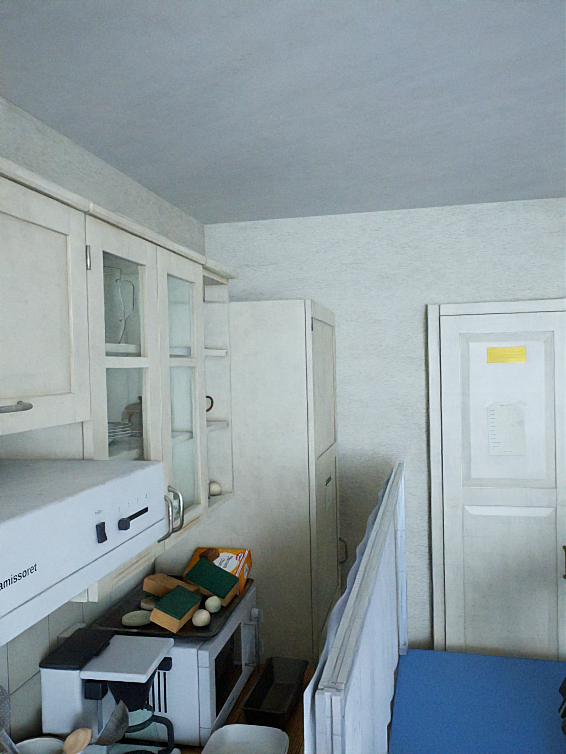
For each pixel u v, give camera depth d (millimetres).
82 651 1392
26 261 923
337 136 1668
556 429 2283
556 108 1516
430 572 2496
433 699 1971
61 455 1110
